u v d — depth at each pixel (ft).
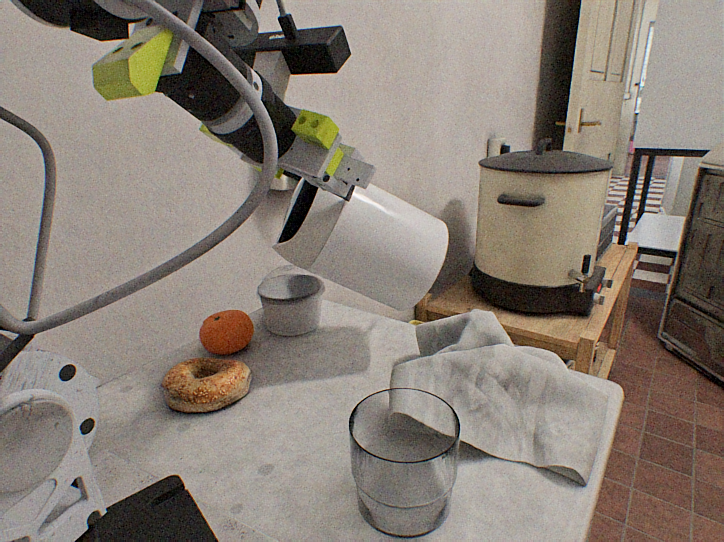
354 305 3.596
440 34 3.905
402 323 2.150
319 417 1.521
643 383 6.243
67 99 1.709
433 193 4.365
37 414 0.676
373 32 3.144
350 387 1.677
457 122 4.505
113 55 0.902
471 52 4.468
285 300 1.973
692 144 8.464
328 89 2.878
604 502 4.432
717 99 8.054
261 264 2.687
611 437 1.439
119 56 0.881
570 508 1.157
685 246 6.581
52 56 1.645
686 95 8.295
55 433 0.706
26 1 0.778
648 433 5.326
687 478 4.681
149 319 2.157
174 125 2.077
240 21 1.055
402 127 3.684
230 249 2.476
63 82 1.688
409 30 3.503
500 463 1.307
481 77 4.776
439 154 4.315
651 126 8.757
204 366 1.666
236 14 1.037
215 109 1.070
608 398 1.576
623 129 21.841
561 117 7.848
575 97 5.868
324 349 1.942
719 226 5.970
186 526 1.041
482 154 5.202
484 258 4.279
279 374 1.771
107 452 1.319
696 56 8.045
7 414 0.639
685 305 6.617
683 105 8.366
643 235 10.210
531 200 3.619
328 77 2.857
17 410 0.649
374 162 3.450
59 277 1.801
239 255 2.536
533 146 6.800
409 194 3.985
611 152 8.123
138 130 1.948
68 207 1.781
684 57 8.147
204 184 2.265
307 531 1.116
